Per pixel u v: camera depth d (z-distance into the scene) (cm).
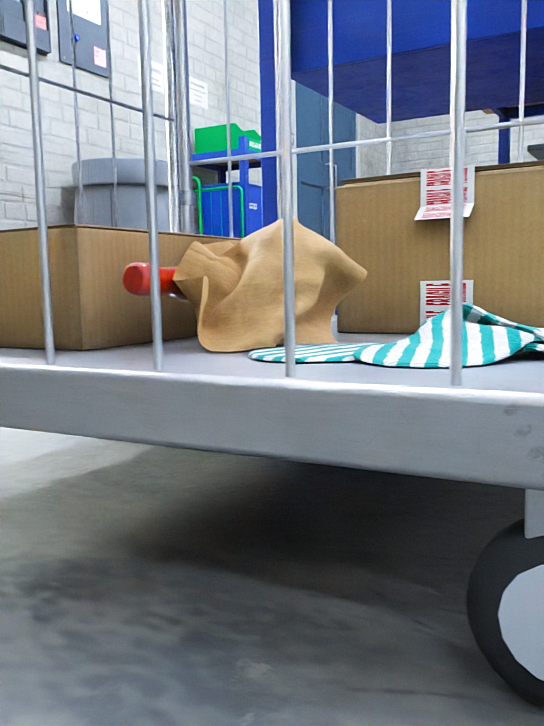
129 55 353.1
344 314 70.0
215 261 55.7
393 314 67.5
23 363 48.2
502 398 32.1
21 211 298.2
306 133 527.8
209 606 48.1
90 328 56.8
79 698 37.8
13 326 59.8
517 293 61.9
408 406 34.2
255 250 55.3
